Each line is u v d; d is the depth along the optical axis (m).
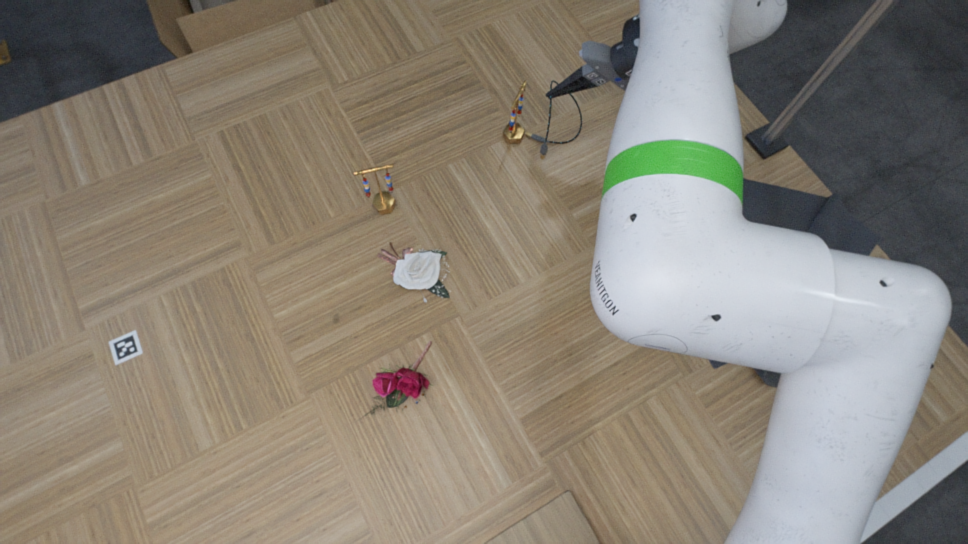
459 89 1.077
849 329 0.426
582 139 1.046
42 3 2.201
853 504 0.460
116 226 0.933
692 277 0.418
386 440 0.823
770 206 1.006
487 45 1.122
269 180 0.980
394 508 0.789
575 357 0.885
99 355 0.850
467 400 0.851
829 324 0.426
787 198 1.014
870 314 0.424
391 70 1.086
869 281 0.431
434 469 0.811
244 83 1.058
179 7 1.417
